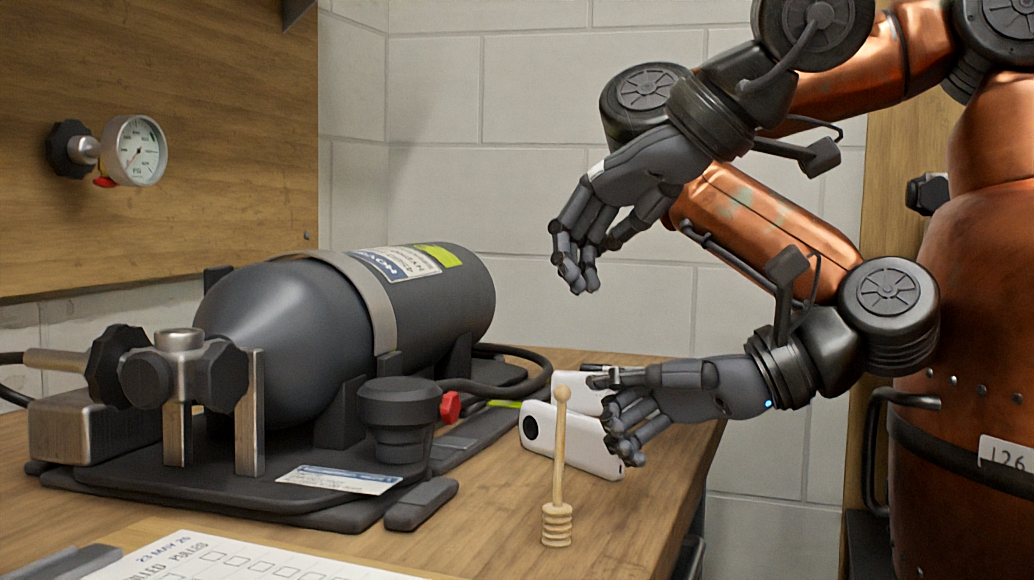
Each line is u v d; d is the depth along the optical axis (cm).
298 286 71.6
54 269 95.5
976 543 61.8
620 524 65.2
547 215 164.3
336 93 153.0
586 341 164.4
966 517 62.4
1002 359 59.8
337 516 62.4
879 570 126.0
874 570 126.0
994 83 75.9
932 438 65.3
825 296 66.0
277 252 135.2
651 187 62.2
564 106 161.3
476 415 91.3
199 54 115.8
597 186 61.9
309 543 60.5
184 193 114.5
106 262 102.5
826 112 81.2
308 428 80.8
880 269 64.0
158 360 60.2
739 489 158.5
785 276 60.5
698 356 158.4
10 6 88.5
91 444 68.0
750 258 70.6
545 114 162.6
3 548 58.5
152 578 53.6
